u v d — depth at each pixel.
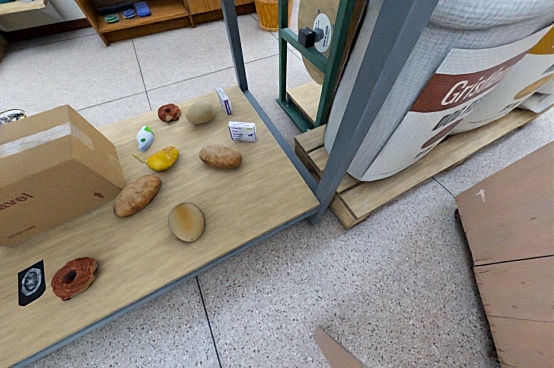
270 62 1.253
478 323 0.536
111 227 0.482
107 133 0.652
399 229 0.675
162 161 0.538
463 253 0.632
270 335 0.526
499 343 0.472
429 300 0.565
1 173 0.375
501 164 0.816
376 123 0.410
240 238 0.465
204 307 0.561
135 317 0.550
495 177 0.552
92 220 0.492
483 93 0.386
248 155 0.597
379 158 0.470
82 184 0.443
